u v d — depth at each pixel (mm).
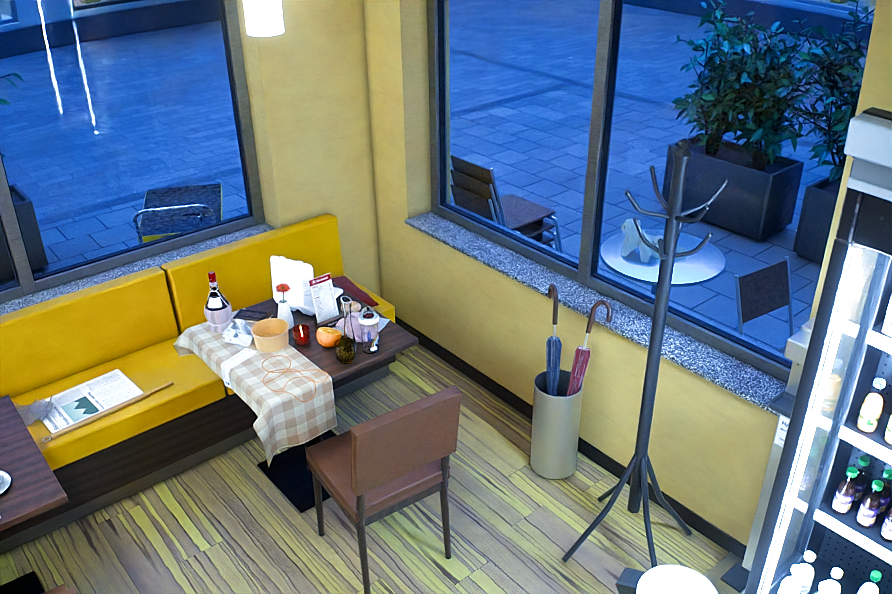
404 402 4182
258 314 3502
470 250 4000
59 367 3595
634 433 3504
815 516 2541
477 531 3403
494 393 4227
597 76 3238
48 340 3529
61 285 3733
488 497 3576
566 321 3610
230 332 3338
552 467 3641
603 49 3173
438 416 2832
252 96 3965
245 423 3828
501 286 3896
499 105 8792
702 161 5878
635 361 3357
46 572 3214
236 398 3739
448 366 4461
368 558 3284
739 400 3004
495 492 3603
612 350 3442
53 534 3401
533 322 3795
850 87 4811
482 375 4260
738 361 3130
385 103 4160
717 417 3113
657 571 2665
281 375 3126
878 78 2241
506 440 3910
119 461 3462
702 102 5551
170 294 3871
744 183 5669
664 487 3467
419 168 4265
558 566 3236
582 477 3681
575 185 6756
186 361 3724
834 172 4954
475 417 4066
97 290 3628
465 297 4162
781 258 5548
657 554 3283
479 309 4100
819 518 2529
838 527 2481
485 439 3918
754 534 3019
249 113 4033
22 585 3133
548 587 3146
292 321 3415
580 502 3544
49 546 3340
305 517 3487
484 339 4151
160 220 4684
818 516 2530
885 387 2398
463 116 8466
